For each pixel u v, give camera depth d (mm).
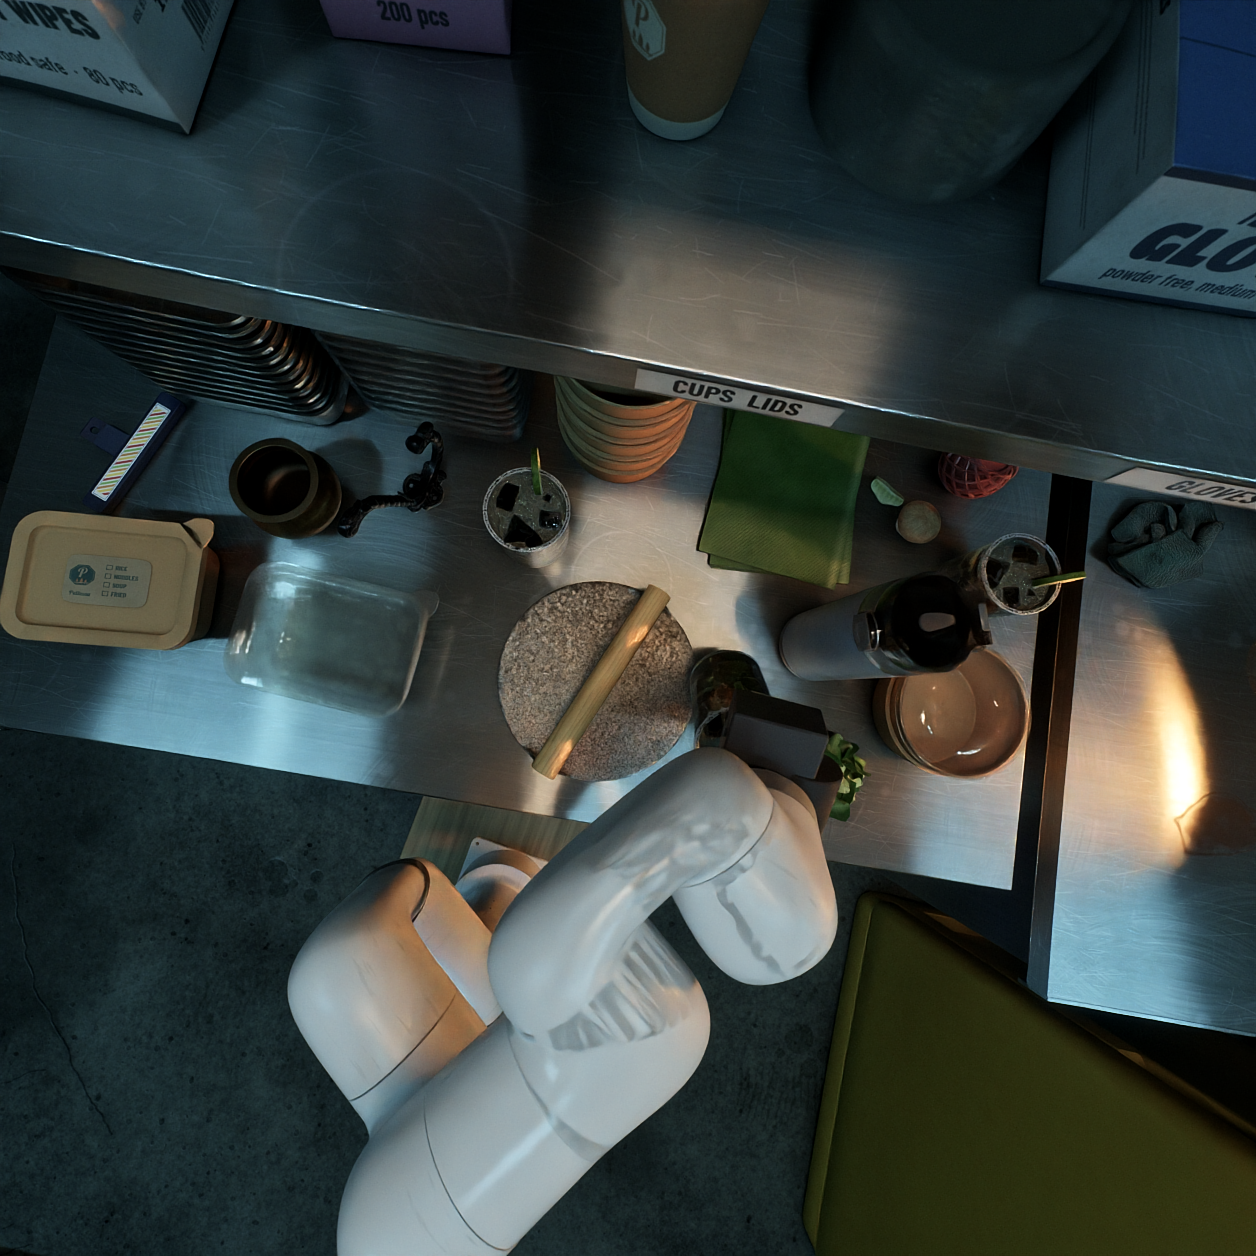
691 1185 1447
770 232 308
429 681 659
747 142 312
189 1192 1381
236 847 1455
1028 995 1006
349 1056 337
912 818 677
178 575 602
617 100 310
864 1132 1286
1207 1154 694
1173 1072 838
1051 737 723
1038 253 317
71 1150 1375
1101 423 309
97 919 1422
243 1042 1416
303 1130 1406
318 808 1476
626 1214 1433
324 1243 1388
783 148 313
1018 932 722
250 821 1463
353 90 302
